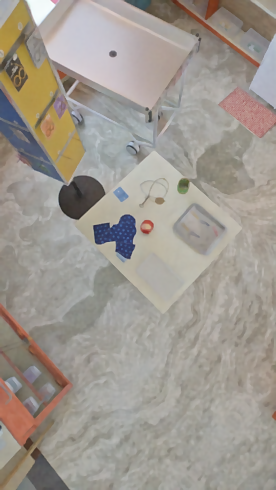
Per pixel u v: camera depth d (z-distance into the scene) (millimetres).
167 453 1865
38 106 1113
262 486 1832
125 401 1935
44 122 1145
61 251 2181
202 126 2466
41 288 2111
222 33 2615
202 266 1405
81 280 2130
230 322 2072
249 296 2120
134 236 1437
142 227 1379
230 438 1892
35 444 1635
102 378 1967
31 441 1863
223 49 2669
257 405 1942
